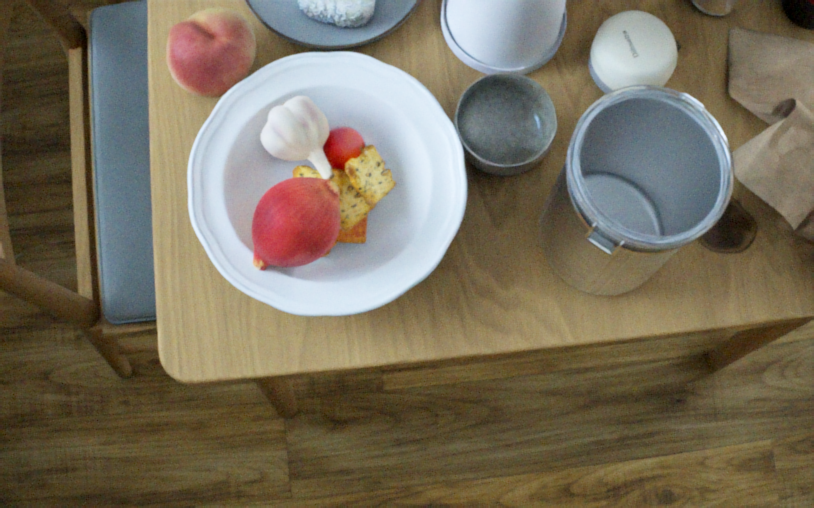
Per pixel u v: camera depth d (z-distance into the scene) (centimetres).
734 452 157.8
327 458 155.8
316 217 82.6
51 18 120.3
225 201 88.5
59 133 167.8
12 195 164.8
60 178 165.8
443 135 90.2
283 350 89.3
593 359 161.1
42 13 118.5
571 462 156.8
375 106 92.0
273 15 95.9
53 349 158.5
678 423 158.8
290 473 155.0
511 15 87.0
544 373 160.3
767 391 160.5
